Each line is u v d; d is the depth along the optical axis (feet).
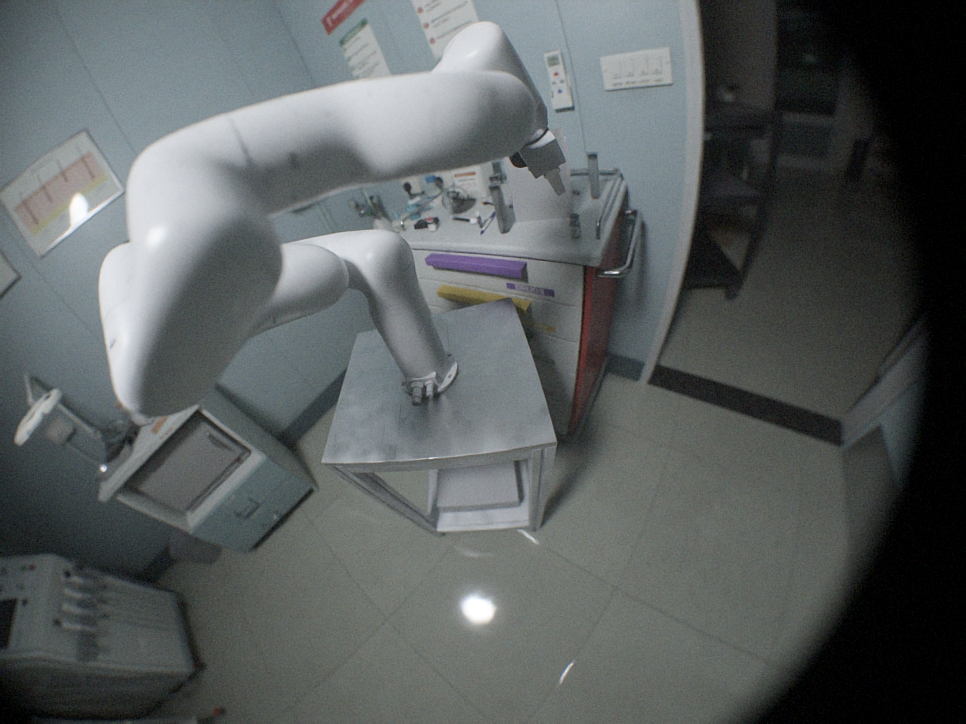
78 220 2.340
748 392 2.424
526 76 0.725
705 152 3.384
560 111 2.157
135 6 1.782
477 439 1.377
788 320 2.535
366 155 0.593
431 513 3.103
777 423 1.922
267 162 0.492
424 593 2.712
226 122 0.445
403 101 0.508
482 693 1.618
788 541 1.099
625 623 1.603
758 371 2.482
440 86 0.496
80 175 2.202
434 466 1.479
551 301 2.058
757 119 1.643
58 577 1.656
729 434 2.286
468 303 2.809
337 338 5.612
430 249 2.599
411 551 3.193
